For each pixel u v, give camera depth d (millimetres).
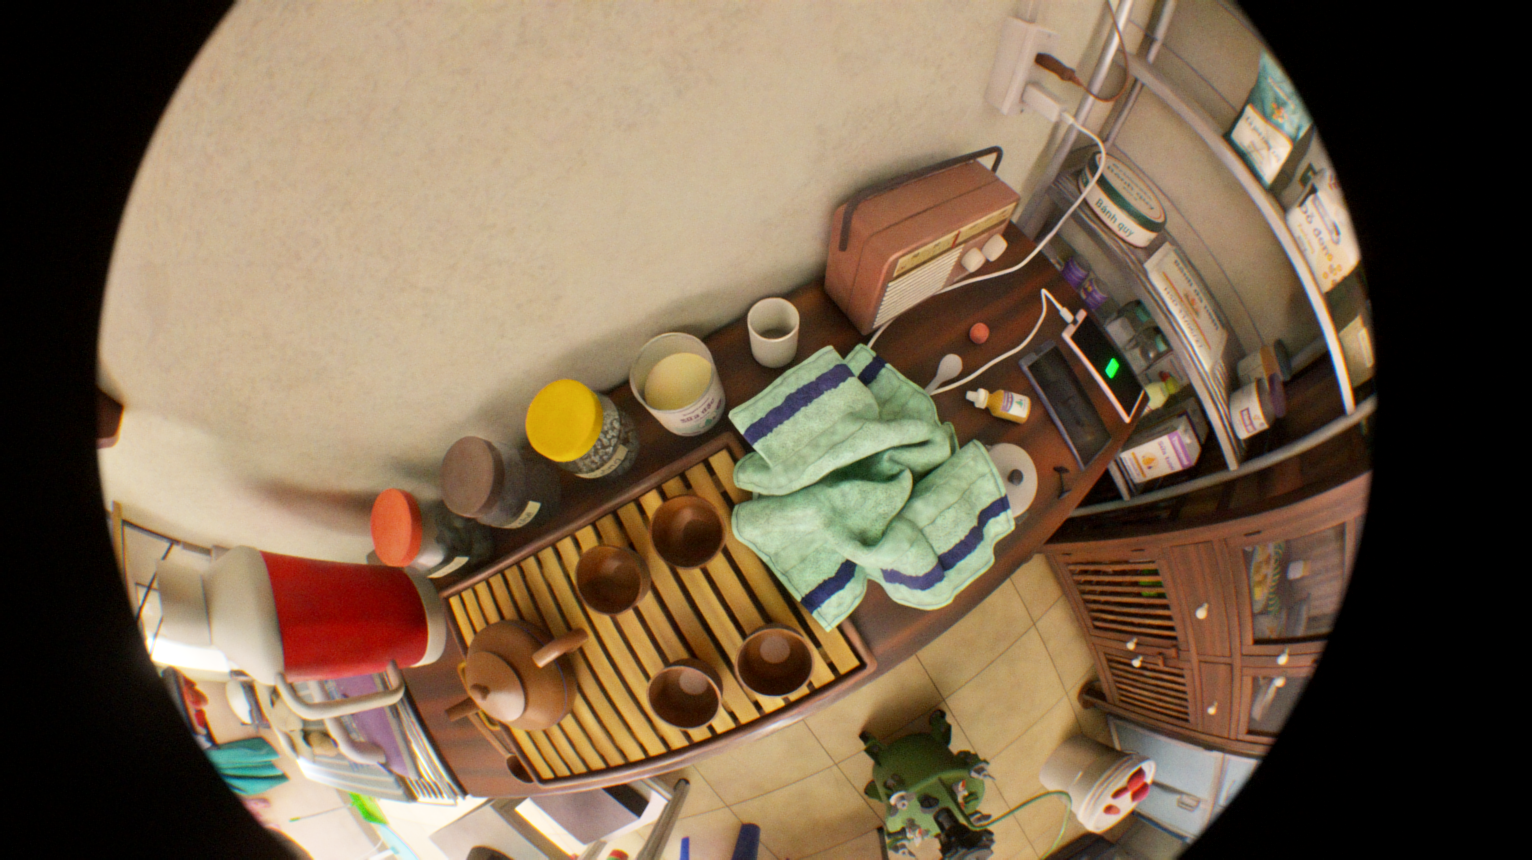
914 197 315
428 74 102
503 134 159
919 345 411
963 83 269
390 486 337
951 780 508
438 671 321
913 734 770
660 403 372
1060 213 695
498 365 312
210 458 110
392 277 181
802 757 854
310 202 102
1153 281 376
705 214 301
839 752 847
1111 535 573
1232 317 336
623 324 367
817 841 695
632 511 340
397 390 253
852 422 286
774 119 244
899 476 282
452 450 300
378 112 98
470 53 107
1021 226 585
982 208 306
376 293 179
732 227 331
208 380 89
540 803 625
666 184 255
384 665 237
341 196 116
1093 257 702
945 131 331
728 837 733
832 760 838
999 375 389
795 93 229
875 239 301
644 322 382
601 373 415
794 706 262
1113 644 580
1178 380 476
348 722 266
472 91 126
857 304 381
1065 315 397
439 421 317
